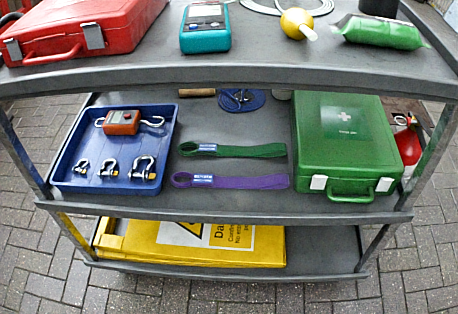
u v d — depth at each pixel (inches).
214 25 17.50
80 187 28.28
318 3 24.79
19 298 39.98
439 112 67.55
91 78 16.78
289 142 32.93
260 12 22.91
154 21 22.77
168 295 42.08
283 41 19.59
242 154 31.68
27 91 17.45
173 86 17.40
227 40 17.90
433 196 51.04
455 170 54.87
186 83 17.22
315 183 26.68
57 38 18.29
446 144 19.22
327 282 41.24
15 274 42.84
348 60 18.01
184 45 17.96
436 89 15.57
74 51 17.98
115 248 37.68
